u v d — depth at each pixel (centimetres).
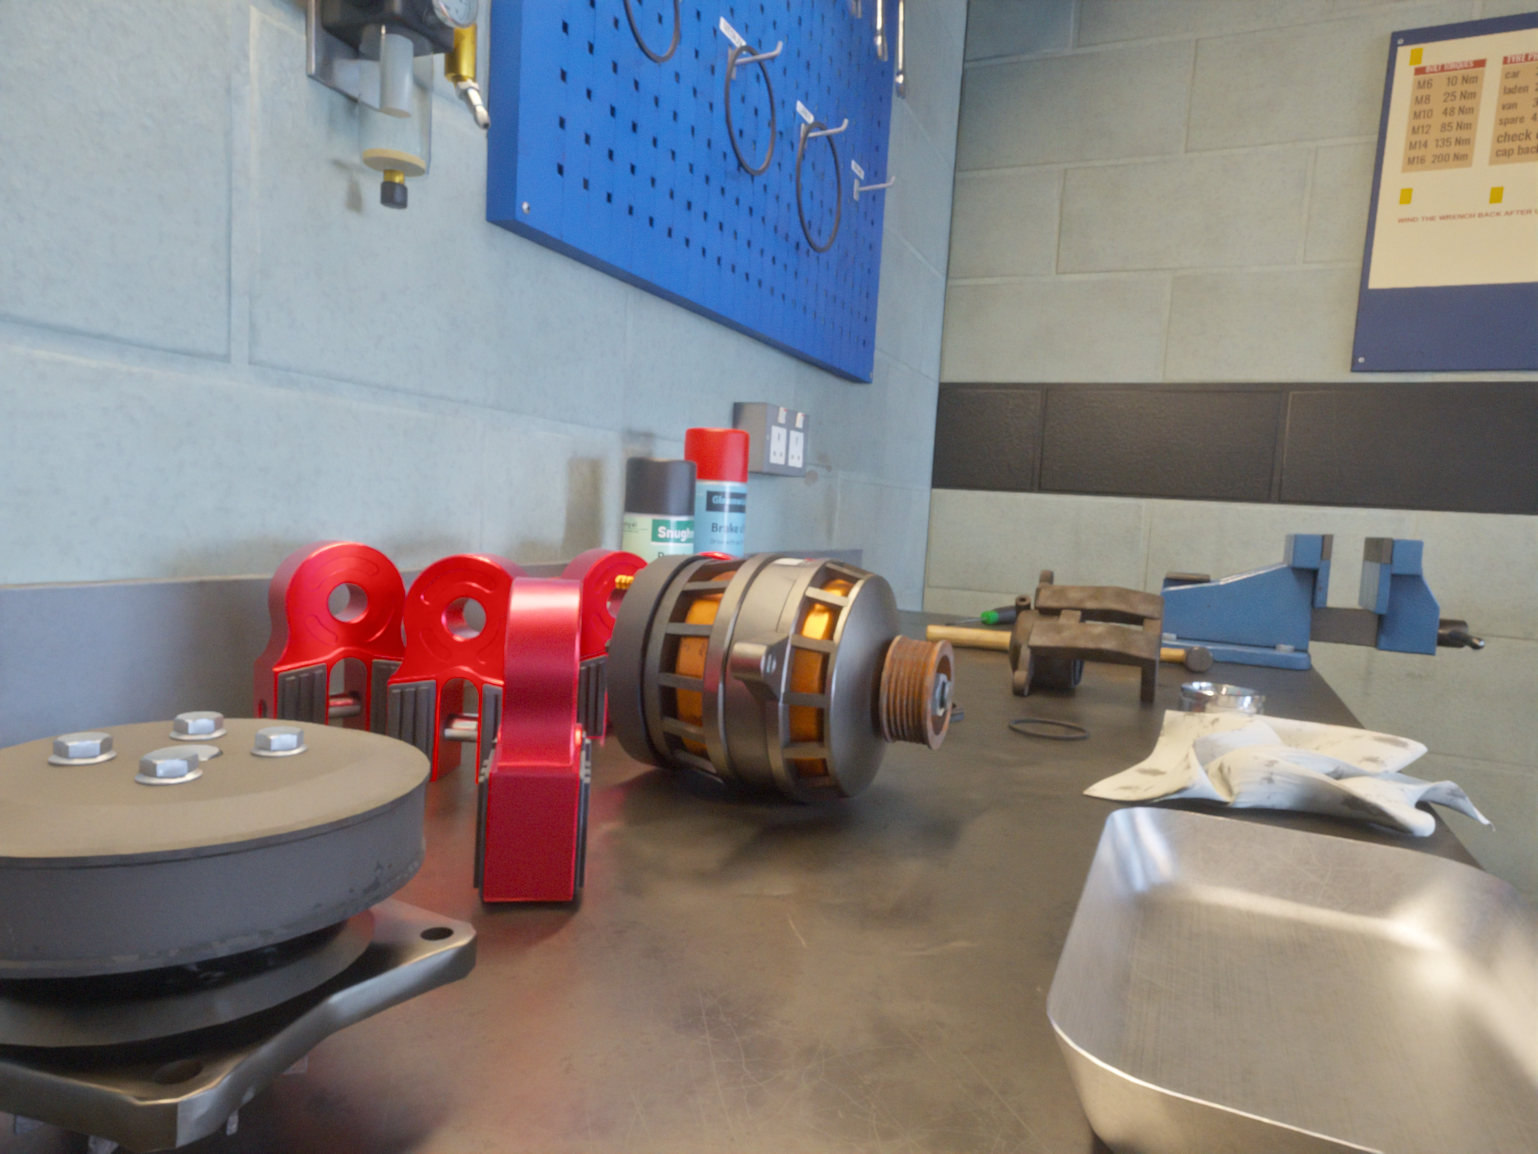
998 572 216.6
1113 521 206.9
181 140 58.2
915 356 201.5
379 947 26.3
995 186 213.7
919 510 214.3
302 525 67.7
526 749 39.1
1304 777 57.3
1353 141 188.2
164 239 57.6
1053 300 209.9
